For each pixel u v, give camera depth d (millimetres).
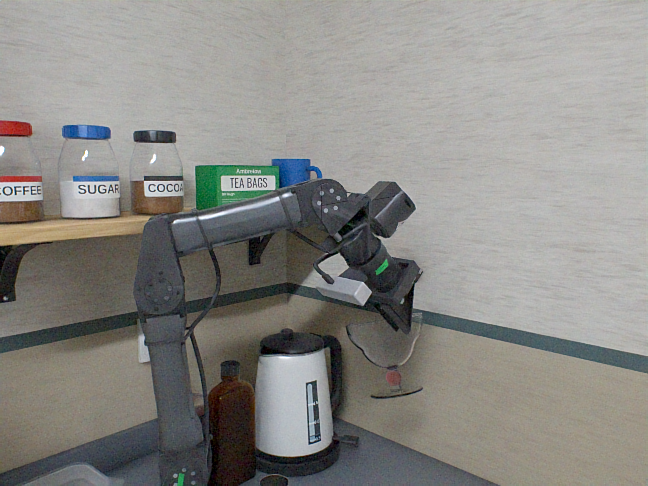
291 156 1215
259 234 740
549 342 851
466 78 907
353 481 936
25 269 852
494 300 909
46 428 897
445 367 987
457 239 946
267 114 1177
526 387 884
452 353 974
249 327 1195
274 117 1192
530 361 875
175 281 697
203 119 1062
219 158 1097
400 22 986
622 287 772
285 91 1208
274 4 1164
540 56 821
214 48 1065
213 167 938
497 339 911
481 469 955
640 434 773
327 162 1141
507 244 884
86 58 890
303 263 1219
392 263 812
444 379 990
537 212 845
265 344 995
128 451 992
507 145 869
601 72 765
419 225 998
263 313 1221
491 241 903
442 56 934
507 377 905
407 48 981
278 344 980
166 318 711
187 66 1026
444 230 962
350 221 784
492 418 931
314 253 1192
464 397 965
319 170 1064
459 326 959
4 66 806
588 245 798
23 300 854
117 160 944
